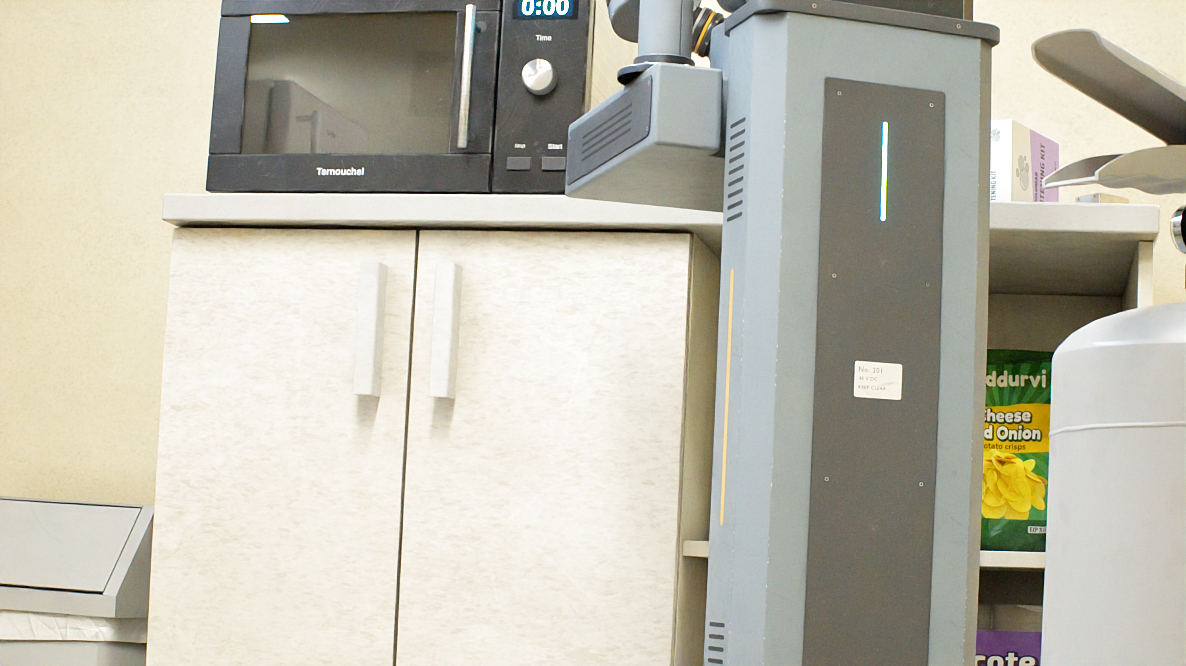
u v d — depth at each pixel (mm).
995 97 2935
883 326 1891
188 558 2558
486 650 2469
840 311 1881
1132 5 2912
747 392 1871
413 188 2602
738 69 1947
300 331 2566
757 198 1891
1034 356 2588
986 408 2561
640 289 2488
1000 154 2511
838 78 1905
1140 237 2380
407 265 2549
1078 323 2858
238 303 2587
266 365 2569
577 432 2481
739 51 1949
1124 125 2893
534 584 2468
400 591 2499
